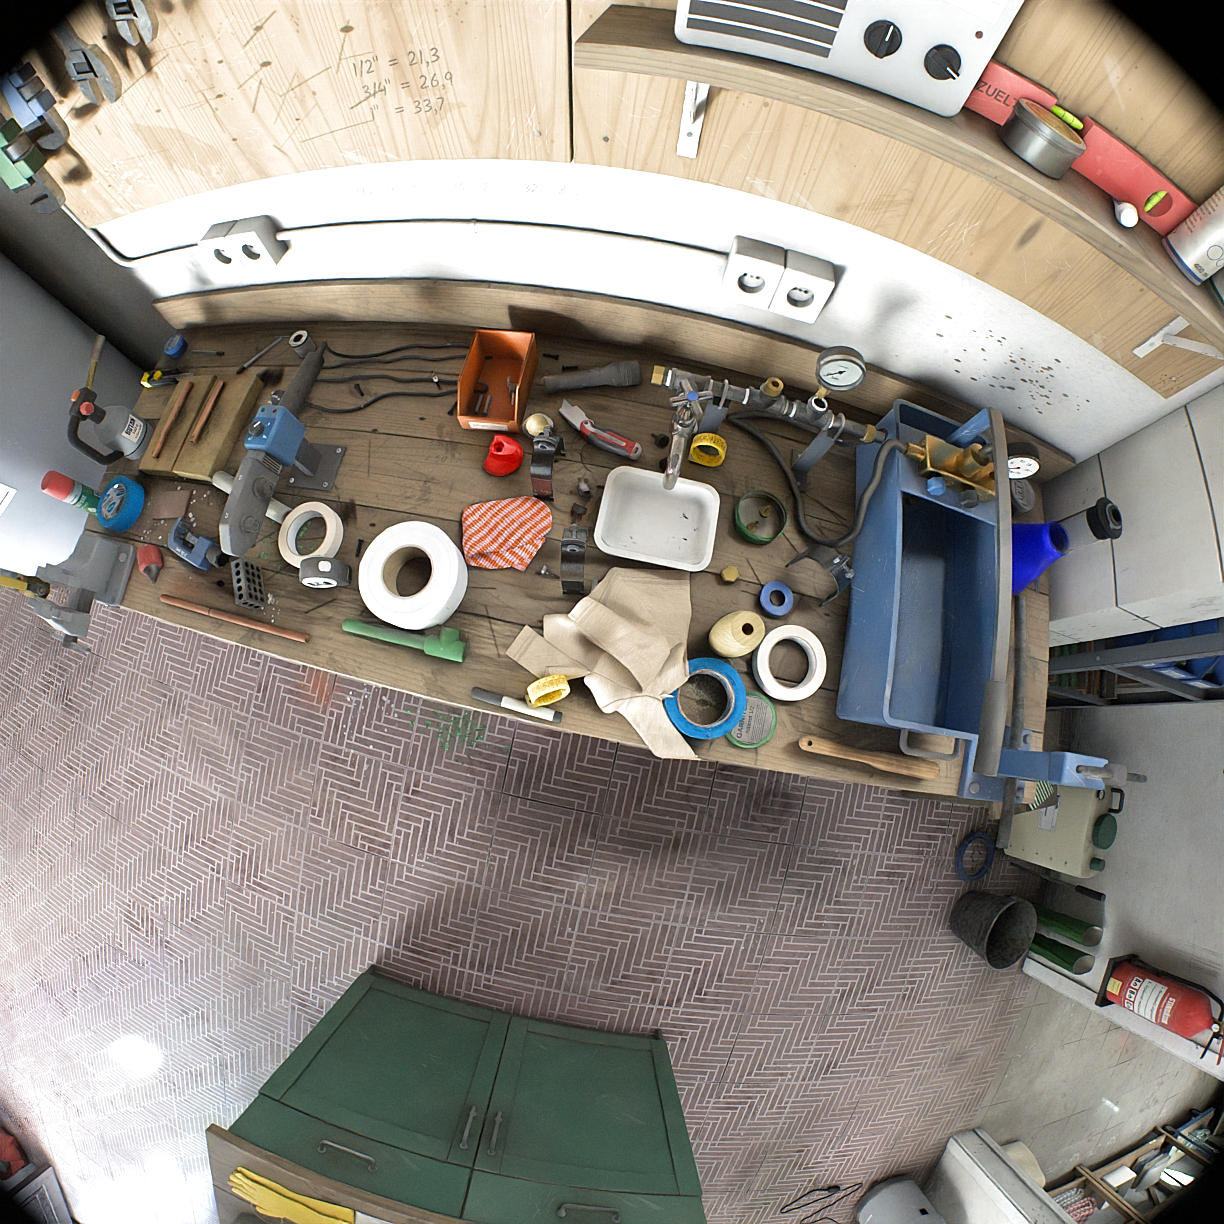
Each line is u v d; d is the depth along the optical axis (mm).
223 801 1449
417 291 685
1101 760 467
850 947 1409
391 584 666
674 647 655
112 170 347
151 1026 1254
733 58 207
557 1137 803
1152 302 304
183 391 699
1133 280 297
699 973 1396
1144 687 1123
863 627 634
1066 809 1172
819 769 657
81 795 1417
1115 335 379
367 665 670
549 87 329
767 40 193
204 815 1437
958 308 492
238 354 763
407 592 688
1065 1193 964
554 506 712
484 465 703
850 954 1404
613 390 748
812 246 489
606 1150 779
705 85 302
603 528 677
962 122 211
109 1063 1184
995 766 419
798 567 705
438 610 631
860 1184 1195
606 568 699
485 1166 669
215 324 771
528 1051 1123
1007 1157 994
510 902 1429
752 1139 1265
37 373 522
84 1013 1224
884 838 1475
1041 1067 1268
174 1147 1120
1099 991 899
